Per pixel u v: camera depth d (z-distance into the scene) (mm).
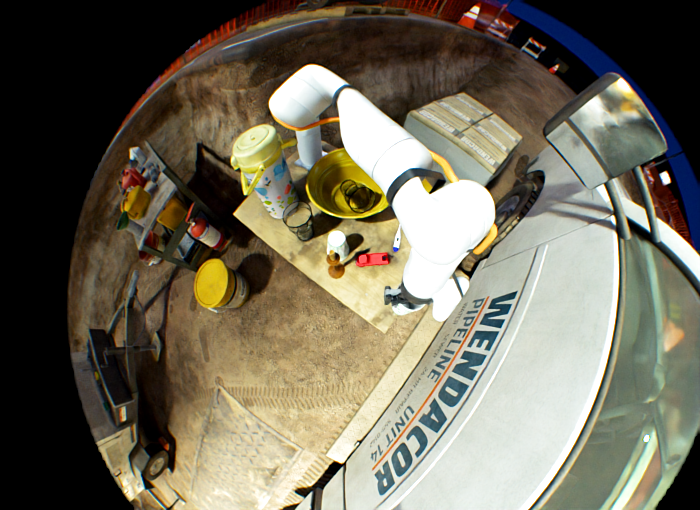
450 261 190
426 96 1546
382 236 734
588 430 188
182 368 1097
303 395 1352
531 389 355
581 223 444
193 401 1093
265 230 643
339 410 1398
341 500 611
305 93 158
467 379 589
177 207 804
